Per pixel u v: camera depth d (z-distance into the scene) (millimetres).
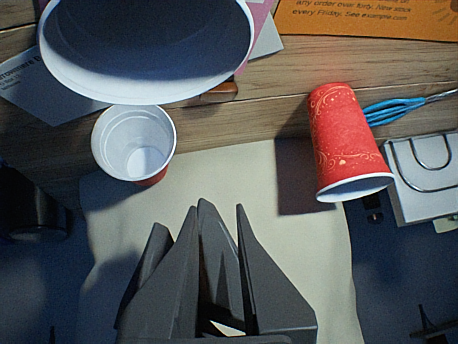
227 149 504
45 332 1854
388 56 359
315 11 287
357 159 352
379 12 295
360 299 1942
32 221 1735
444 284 1964
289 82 383
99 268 491
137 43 180
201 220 250
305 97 416
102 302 463
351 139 362
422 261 2014
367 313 1914
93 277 486
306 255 453
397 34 325
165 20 185
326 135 375
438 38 336
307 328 126
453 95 456
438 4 290
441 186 543
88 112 373
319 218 474
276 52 334
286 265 448
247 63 344
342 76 385
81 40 161
